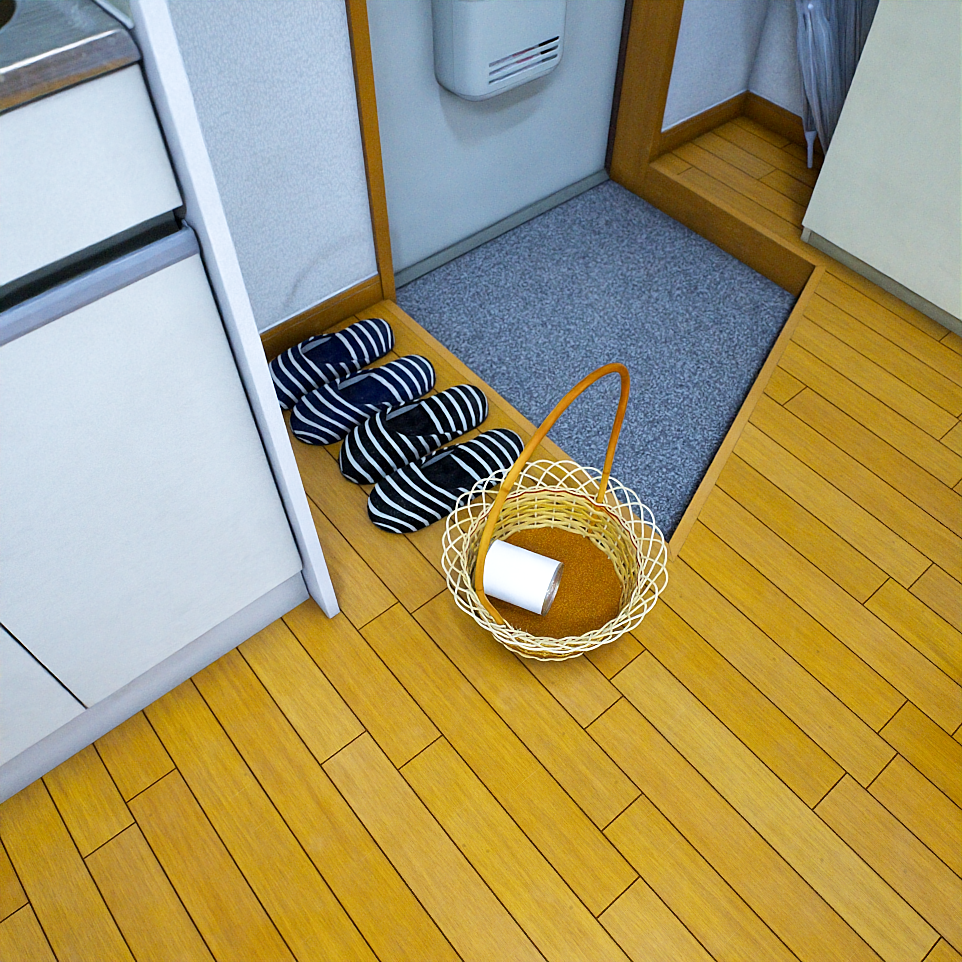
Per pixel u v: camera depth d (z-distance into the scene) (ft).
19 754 3.319
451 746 3.616
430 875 3.294
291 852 3.346
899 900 3.216
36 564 2.624
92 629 3.009
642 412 5.196
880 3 4.396
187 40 3.506
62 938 3.137
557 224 6.356
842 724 3.662
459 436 4.665
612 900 3.235
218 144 3.928
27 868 3.292
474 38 4.604
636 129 6.211
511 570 3.767
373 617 3.995
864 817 3.416
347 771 3.548
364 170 4.620
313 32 3.872
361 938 3.153
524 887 3.267
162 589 3.133
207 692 3.762
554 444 4.636
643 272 6.013
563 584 4.008
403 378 4.795
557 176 6.393
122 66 1.843
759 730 3.651
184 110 1.915
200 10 3.458
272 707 3.721
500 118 5.594
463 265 6.059
